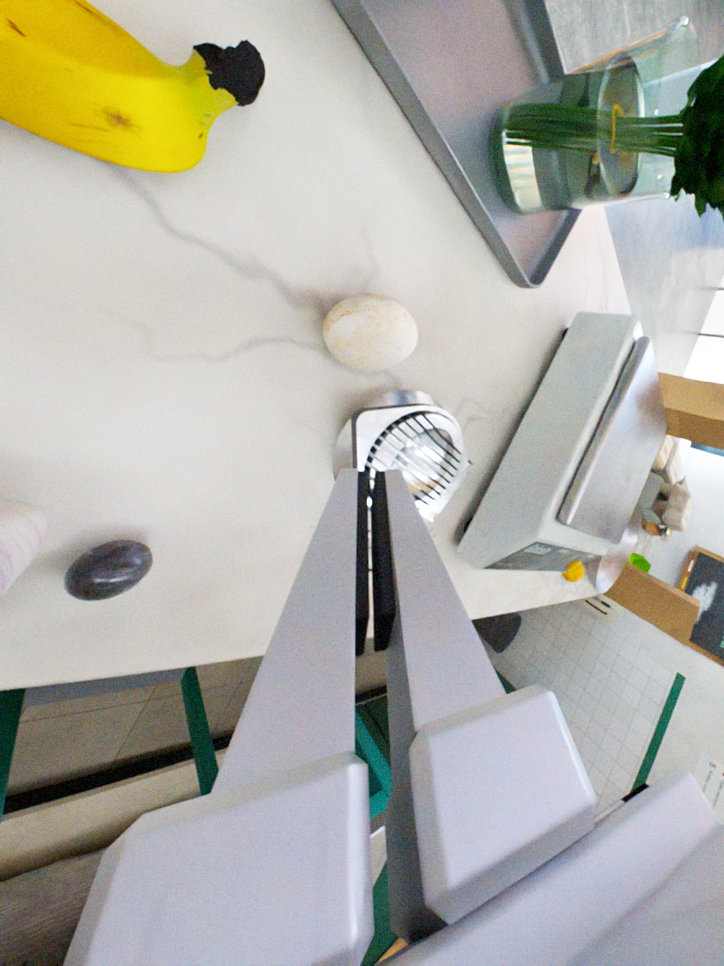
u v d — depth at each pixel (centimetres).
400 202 19.9
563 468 30.0
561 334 38.7
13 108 8.0
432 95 19.2
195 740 60.8
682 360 500.3
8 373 10.7
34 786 71.4
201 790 54.8
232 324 15.3
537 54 24.1
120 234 11.9
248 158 14.1
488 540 30.6
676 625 77.1
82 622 13.7
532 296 32.5
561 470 30.0
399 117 18.5
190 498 15.8
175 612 16.4
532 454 32.2
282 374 17.6
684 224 334.6
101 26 8.7
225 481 16.8
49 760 72.8
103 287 11.9
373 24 14.5
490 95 22.3
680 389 57.9
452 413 28.4
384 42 15.1
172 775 87.1
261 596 19.8
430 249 22.4
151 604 15.6
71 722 74.8
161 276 13.0
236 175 13.9
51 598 12.8
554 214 31.2
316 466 20.4
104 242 11.6
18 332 10.6
